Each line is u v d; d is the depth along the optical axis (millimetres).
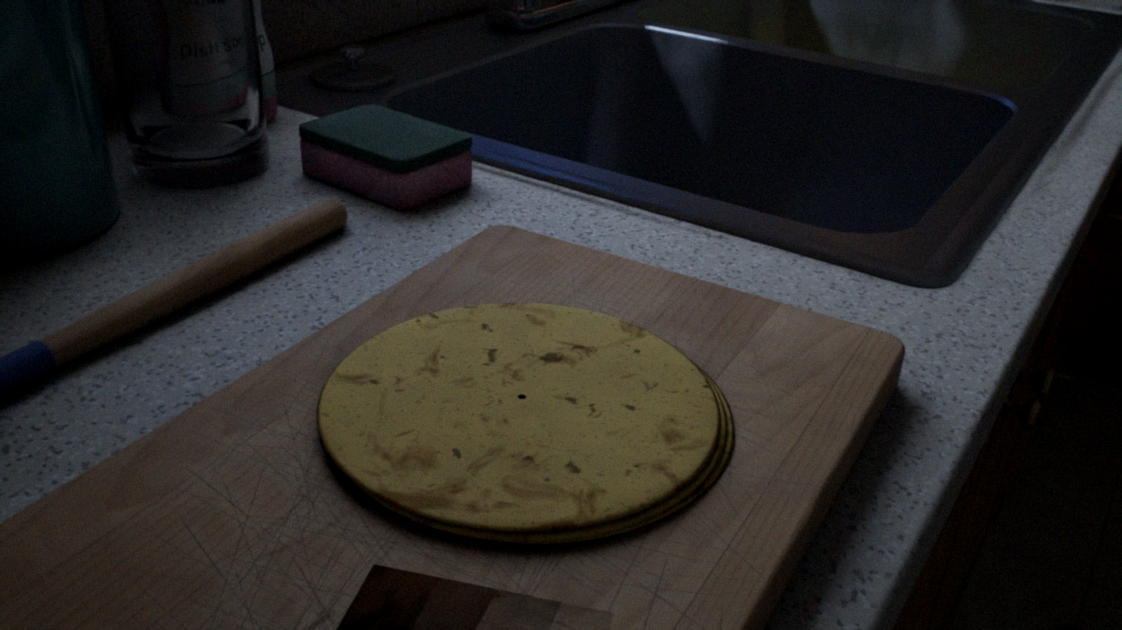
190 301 483
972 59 1225
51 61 493
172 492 335
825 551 355
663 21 1133
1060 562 1687
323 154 618
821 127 949
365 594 298
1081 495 1846
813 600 334
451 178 617
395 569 308
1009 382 492
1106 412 2089
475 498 328
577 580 307
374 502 335
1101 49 1003
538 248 509
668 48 1007
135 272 516
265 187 619
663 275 488
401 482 334
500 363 399
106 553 309
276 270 524
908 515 374
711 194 1036
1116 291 2113
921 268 551
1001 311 517
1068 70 930
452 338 415
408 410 369
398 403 372
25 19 475
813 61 932
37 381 427
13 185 498
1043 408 1888
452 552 315
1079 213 636
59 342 429
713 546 323
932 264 553
